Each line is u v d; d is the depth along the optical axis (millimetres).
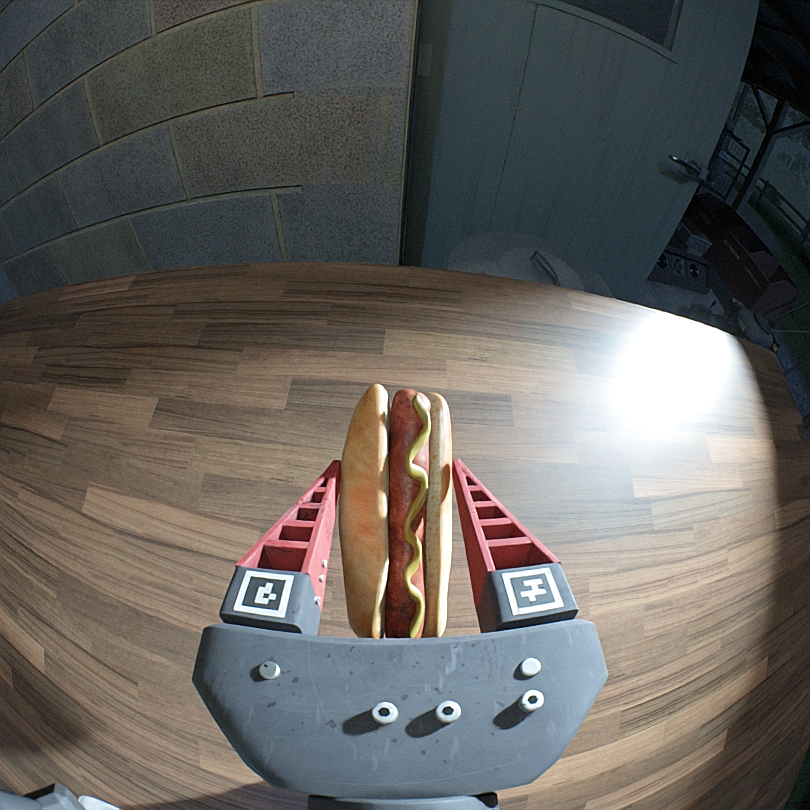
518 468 324
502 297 443
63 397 326
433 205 1008
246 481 301
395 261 746
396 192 598
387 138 499
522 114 700
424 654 79
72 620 194
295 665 73
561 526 295
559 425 350
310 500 162
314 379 361
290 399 347
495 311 428
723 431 360
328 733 56
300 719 58
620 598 257
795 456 343
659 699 192
